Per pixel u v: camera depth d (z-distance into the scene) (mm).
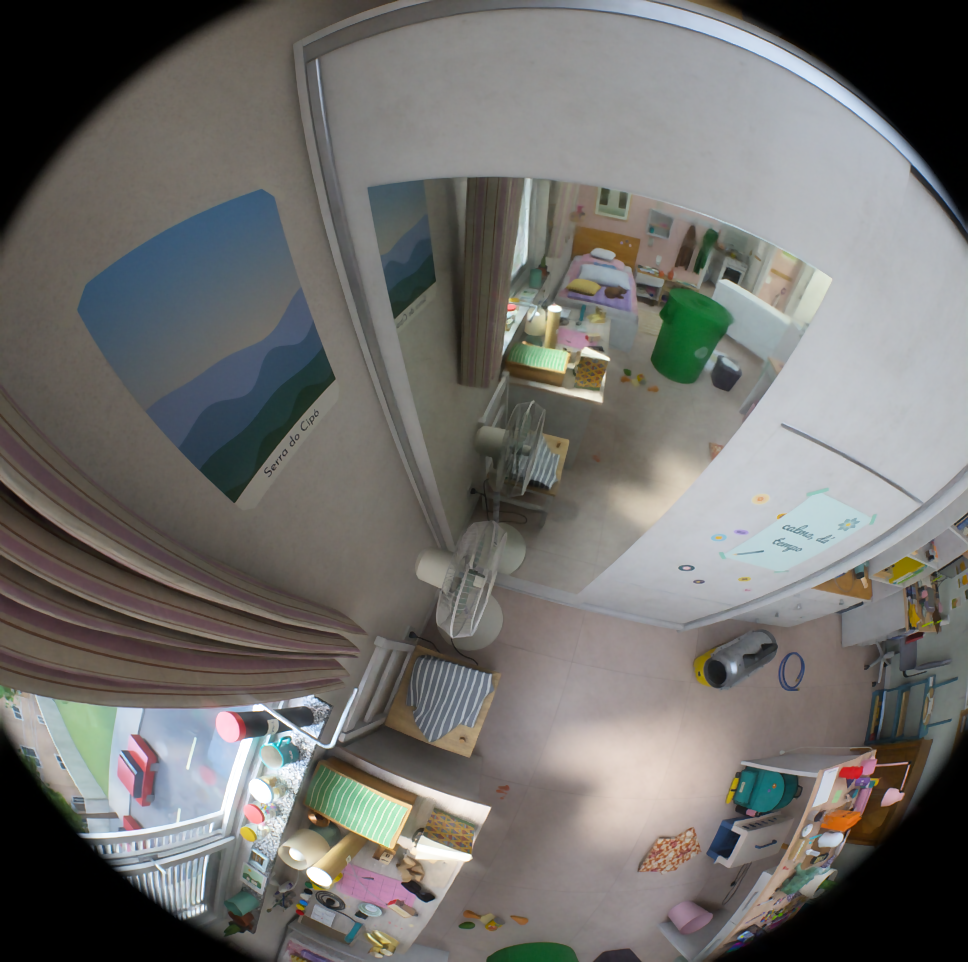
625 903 517
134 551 138
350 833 553
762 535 675
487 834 995
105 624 105
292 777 535
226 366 322
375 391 701
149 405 228
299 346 439
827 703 1071
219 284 260
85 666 76
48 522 79
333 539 690
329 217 340
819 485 463
